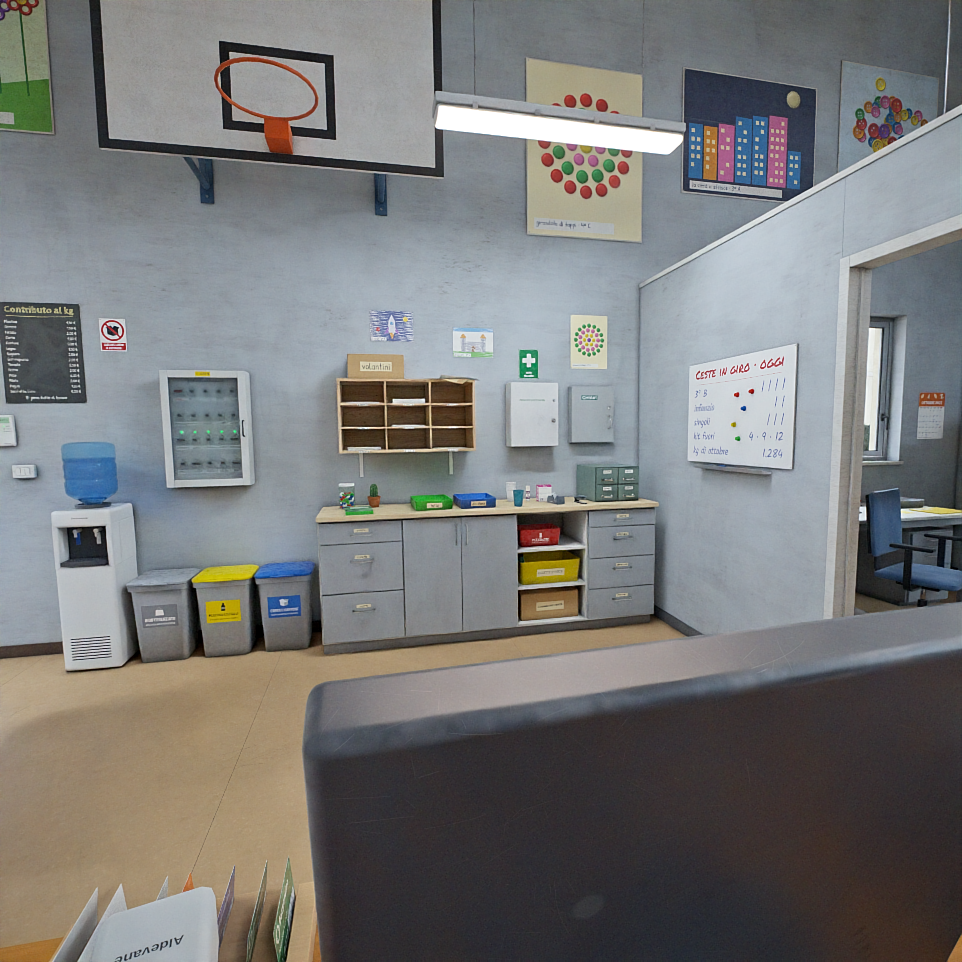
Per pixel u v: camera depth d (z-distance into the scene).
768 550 2.830
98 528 3.153
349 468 3.723
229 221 3.420
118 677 3.077
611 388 4.006
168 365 3.418
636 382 4.138
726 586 3.180
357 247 3.604
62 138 3.181
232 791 2.077
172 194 3.335
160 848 1.788
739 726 0.182
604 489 3.735
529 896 0.184
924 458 4.825
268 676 3.074
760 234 2.807
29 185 3.166
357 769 0.147
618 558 3.695
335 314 3.612
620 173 3.951
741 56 4.087
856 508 2.404
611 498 3.755
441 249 3.726
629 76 3.900
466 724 0.154
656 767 0.178
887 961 0.276
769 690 0.180
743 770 0.190
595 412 3.996
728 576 3.159
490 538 3.480
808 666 0.185
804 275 2.533
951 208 1.881
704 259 3.282
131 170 3.275
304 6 2.852
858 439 2.372
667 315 3.711
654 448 3.942
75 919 1.522
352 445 3.708
